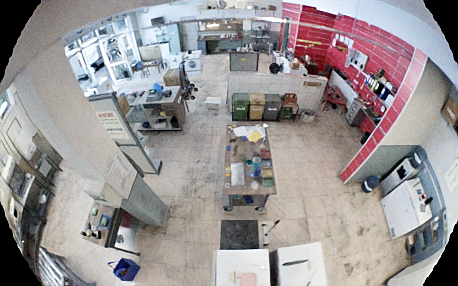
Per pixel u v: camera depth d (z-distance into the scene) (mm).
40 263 876
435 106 1289
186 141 3796
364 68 3583
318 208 2650
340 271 1844
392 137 1879
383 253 1843
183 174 3194
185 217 2610
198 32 7320
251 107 3906
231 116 4387
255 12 6520
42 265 882
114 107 1860
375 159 2312
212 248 2271
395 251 1777
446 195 1072
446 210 950
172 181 3083
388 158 2300
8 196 1027
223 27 7129
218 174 3196
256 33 7108
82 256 1856
